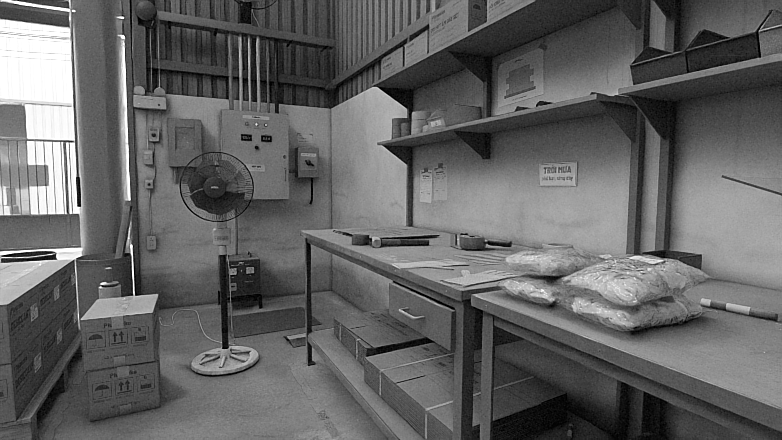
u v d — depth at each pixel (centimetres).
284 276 428.4
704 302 94.2
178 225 380.9
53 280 227.3
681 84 110.6
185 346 290.3
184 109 376.4
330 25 443.6
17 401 172.4
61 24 574.1
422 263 145.0
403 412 164.2
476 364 188.1
